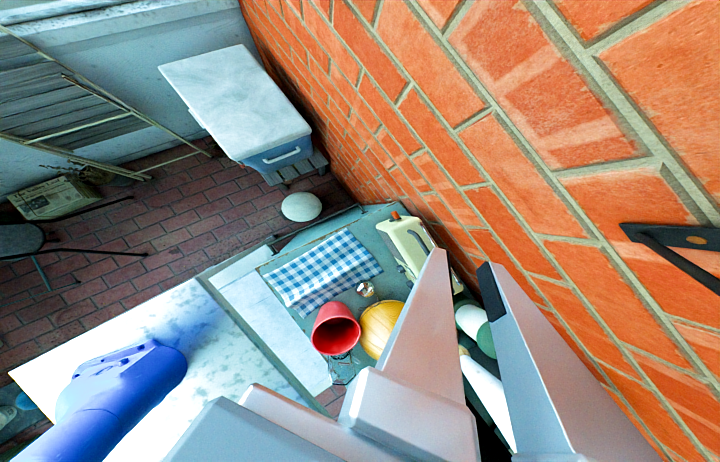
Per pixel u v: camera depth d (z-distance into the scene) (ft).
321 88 1.843
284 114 2.267
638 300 0.683
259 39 2.520
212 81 2.194
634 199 0.523
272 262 1.743
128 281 3.893
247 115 2.202
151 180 4.184
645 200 0.507
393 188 1.963
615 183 0.535
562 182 0.643
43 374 1.461
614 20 0.381
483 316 1.457
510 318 0.247
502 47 0.548
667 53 0.357
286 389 1.679
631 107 0.437
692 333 0.610
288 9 1.404
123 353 1.523
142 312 1.599
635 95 0.415
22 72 1.921
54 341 3.606
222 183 4.392
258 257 3.642
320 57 1.469
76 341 1.514
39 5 1.770
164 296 1.636
